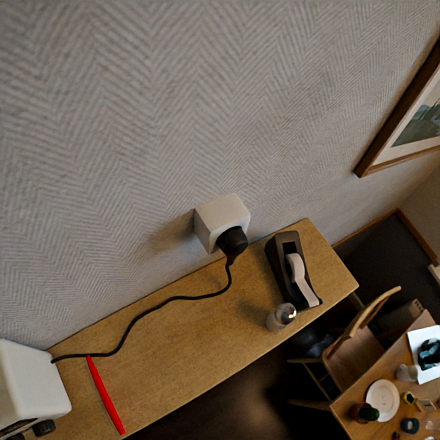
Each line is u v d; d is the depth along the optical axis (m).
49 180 0.159
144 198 0.247
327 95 0.255
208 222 0.310
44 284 0.247
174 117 0.185
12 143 0.114
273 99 0.224
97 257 0.276
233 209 0.324
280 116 0.252
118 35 0.103
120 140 0.173
